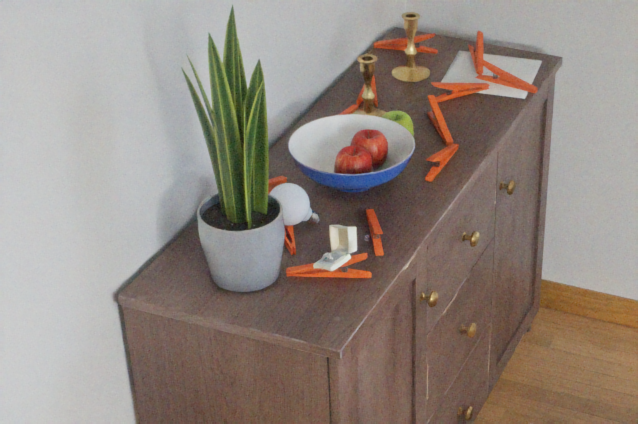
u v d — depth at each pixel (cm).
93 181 231.8
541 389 353.1
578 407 347.6
